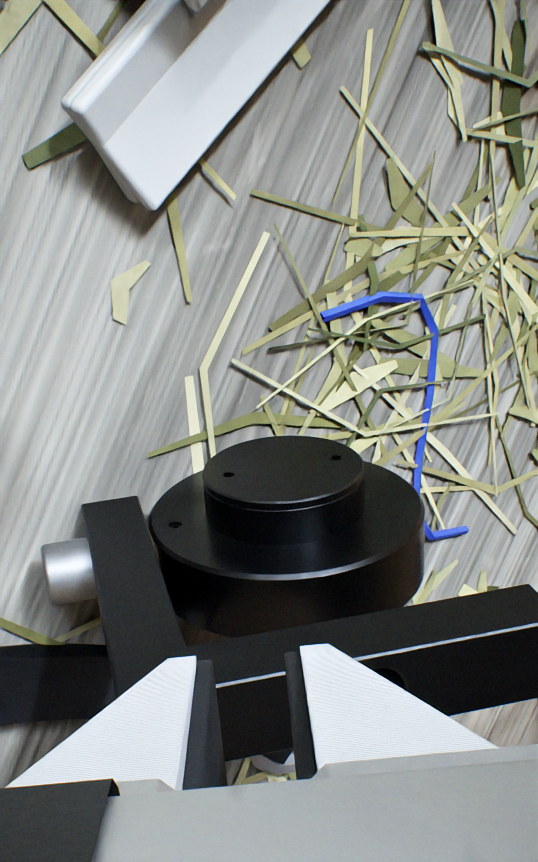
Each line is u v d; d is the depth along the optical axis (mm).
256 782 299
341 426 270
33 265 209
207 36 201
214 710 120
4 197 201
